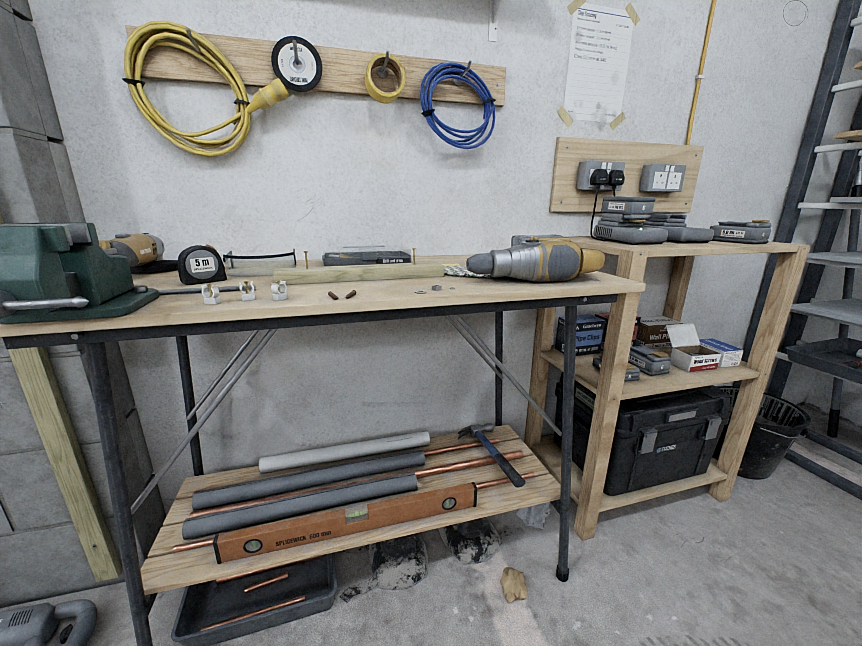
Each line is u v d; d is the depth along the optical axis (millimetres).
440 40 963
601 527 1194
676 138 1245
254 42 845
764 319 1117
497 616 933
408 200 1064
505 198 1142
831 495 1326
